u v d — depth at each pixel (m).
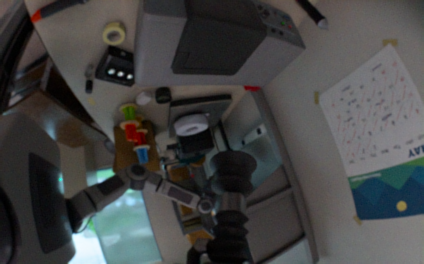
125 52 0.398
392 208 0.290
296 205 0.602
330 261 0.491
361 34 0.320
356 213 0.407
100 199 0.446
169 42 0.266
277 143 0.673
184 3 0.237
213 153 1.618
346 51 0.379
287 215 0.584
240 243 0.054
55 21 0.217
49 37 0.239
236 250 0.054
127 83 0.470
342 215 0.459
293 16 0.447
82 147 2.030
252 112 0.901
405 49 0.221
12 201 0.103
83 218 0.372
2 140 0.111
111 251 1.963
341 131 0.451
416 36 0.182
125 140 0.760
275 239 0.535
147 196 2.515
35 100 0.813
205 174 1.939
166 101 0.659
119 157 0.714
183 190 0.665
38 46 0.795
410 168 0.250
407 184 0.255
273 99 0.728
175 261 2.225
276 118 0.733
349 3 0.315
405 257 0.208
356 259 0.379
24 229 0.106
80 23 0.261
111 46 0.360
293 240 0.550
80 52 0.330
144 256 2.103
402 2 0.178
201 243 0.061
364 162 0.384
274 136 0.681
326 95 0.480
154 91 0.626
